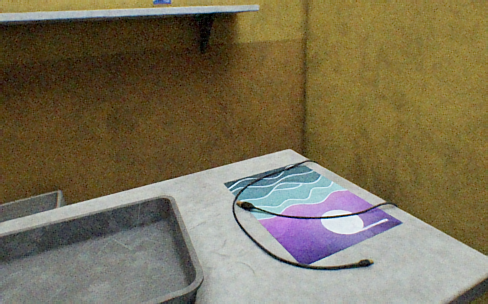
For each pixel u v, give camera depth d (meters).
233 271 0.440
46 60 1.267
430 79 1.172
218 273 0.438
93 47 1.327
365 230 0.506
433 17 1.113
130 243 0.506
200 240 0.509
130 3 1.336
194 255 0.403
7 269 0.467
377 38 1.345
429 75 1.172
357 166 1.624
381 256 0.450
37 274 0.453
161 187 0.690
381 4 1.292
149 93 1.490
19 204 1.334
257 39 1.649
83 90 1.361
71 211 0.618
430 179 1.261
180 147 1.649
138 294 0.406
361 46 1.433
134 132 1.517
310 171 0.718
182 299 0.357
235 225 0.541
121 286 0.421
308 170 0.723
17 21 1.028
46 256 0.489
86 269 0.456
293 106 1.893
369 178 1.565
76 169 1.452
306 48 1.795
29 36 1.218
